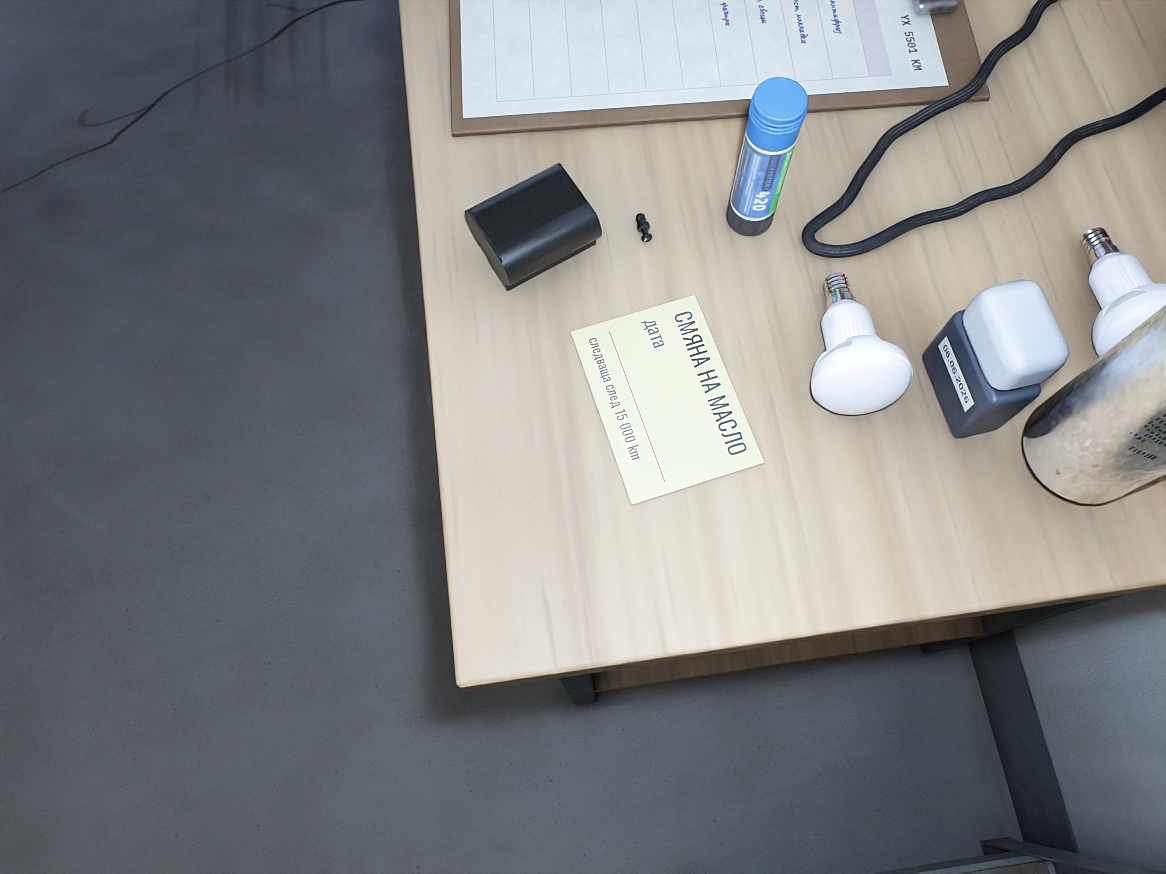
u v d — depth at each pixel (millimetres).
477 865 1153
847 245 470
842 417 443
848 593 413
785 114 393
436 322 465
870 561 418
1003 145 499
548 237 446
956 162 495
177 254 1479
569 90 511
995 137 500
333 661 1245
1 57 1630
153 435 1367
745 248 478
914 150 498
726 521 426
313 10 1658
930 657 1235
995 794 1173
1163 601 811
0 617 1274
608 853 1156
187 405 1384
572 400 449
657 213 486
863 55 517
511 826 1168
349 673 1239
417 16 537
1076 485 392
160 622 1268
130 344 1422
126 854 1164
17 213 1512
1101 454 364
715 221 484
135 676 1242
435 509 1320
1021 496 428
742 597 413
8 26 1655
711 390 448
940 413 443
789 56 517
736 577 416
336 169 1533
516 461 438
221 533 1312
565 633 409
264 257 1474
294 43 1631
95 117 1580
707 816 1169
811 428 442
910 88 508
